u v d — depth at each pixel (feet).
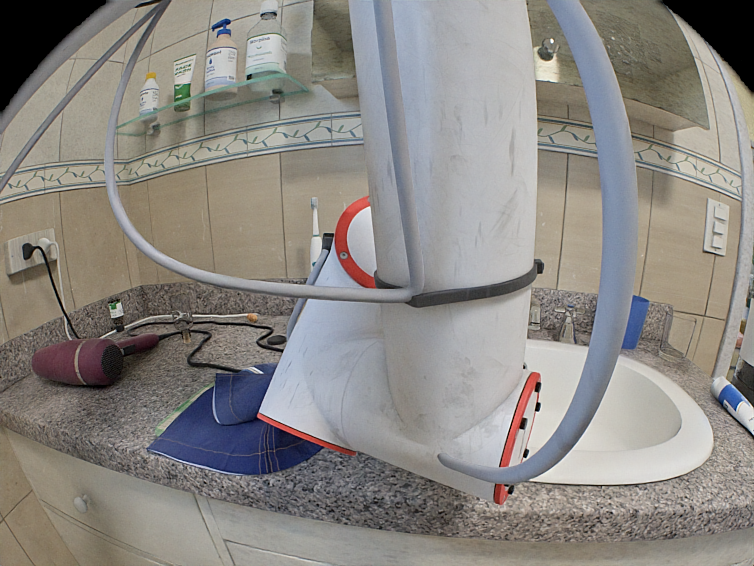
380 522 1.033
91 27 0.217
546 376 2.035
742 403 1.224
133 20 1.627
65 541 2.006
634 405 1.712
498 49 0.297
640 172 1.878
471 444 0.579
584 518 0.907
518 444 0.616
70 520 1.765
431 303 0.454
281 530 1.249
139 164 2.414
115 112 0.423
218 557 1.441
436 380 0.541
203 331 2.356
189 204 2.523
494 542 1.094
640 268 2.156
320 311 0.804
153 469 1.149
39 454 1.514
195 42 1.897
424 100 0.337
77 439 1.204
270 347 2.040
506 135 0.356
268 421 0.766
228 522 1.298
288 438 1.159
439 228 0.417
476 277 0.444
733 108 1.306
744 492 0.841
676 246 2.021
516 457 0.642
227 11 1.756
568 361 1.965
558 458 0.254
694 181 1.778
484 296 0.453
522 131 0.363
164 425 1.295
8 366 1.583
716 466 0.992
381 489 1.026
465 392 0.541
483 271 0.441
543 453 0.266
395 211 0.435
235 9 1.748
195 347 2.121
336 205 2.377
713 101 1.396
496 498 0.596
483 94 0.325
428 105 0.339
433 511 0.978
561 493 0.977
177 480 1.142
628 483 0.968
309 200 2.389
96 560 1.939
